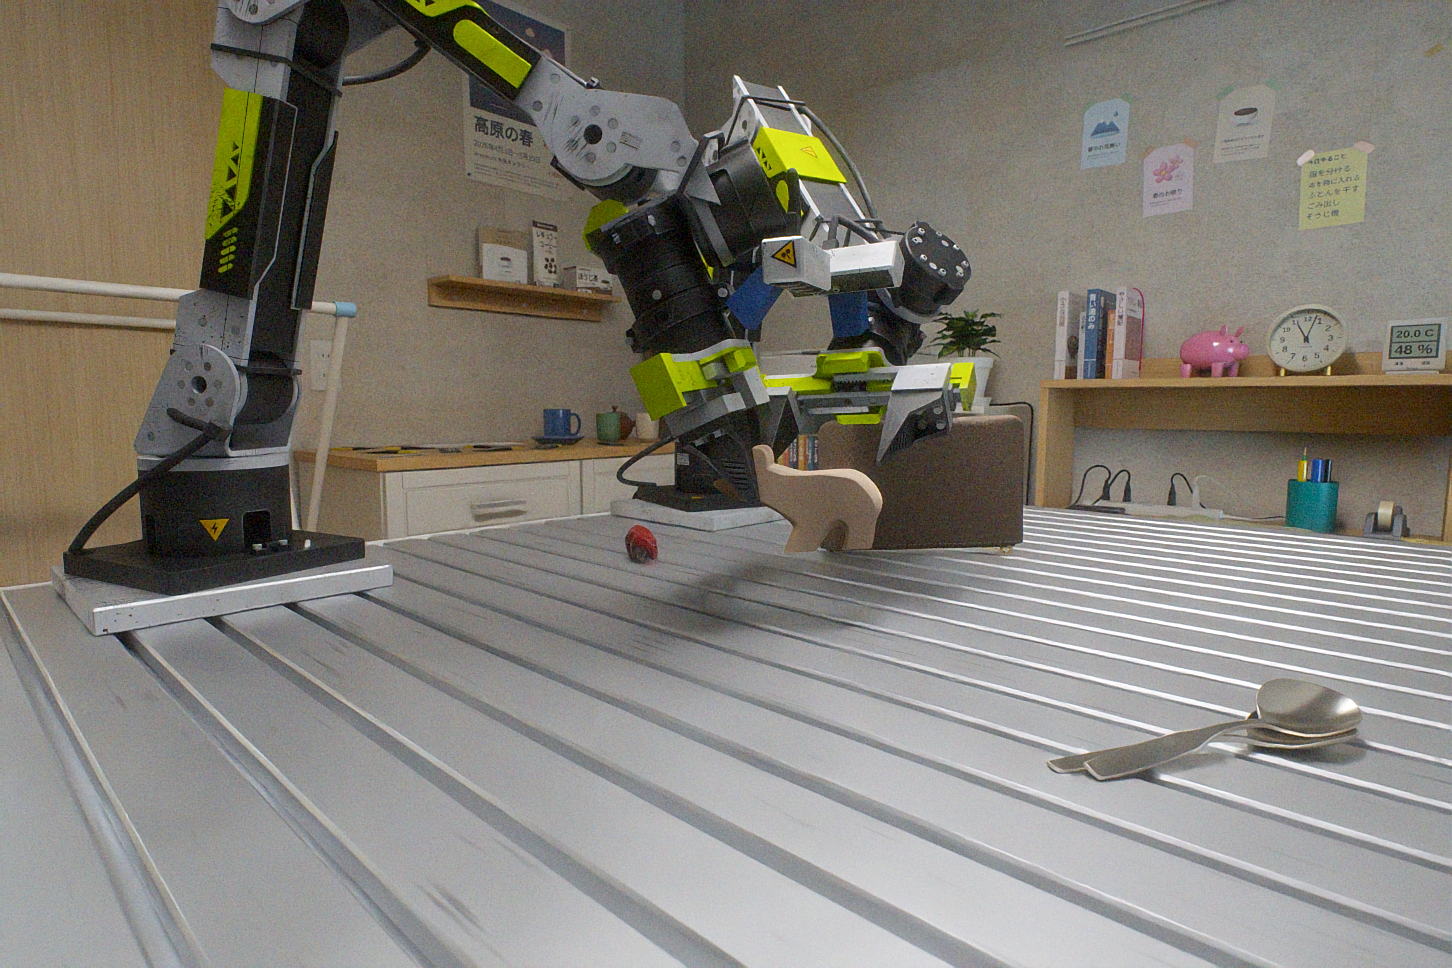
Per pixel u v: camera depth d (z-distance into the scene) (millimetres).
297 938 207
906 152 2186
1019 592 586
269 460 571
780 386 647
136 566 512
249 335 541
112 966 196
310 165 562
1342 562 704
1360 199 1546
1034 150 1955
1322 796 284
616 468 2010
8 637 504
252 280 529
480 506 1689
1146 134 1788
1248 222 1672
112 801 279
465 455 1699
